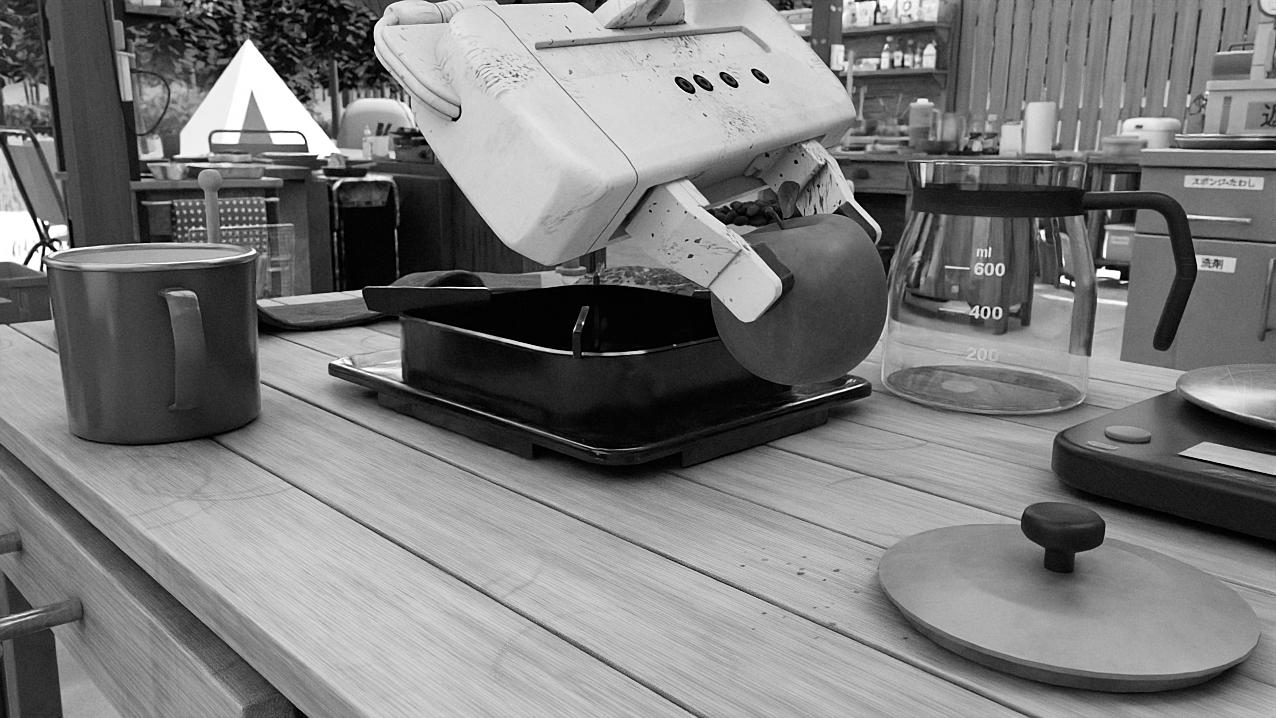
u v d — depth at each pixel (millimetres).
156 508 383
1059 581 294
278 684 289
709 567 335
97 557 433
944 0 7332
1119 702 260
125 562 428
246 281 476
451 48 298
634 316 625
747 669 273
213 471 424
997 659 272
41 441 462
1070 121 6798
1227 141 2235
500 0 360
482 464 435
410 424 493
